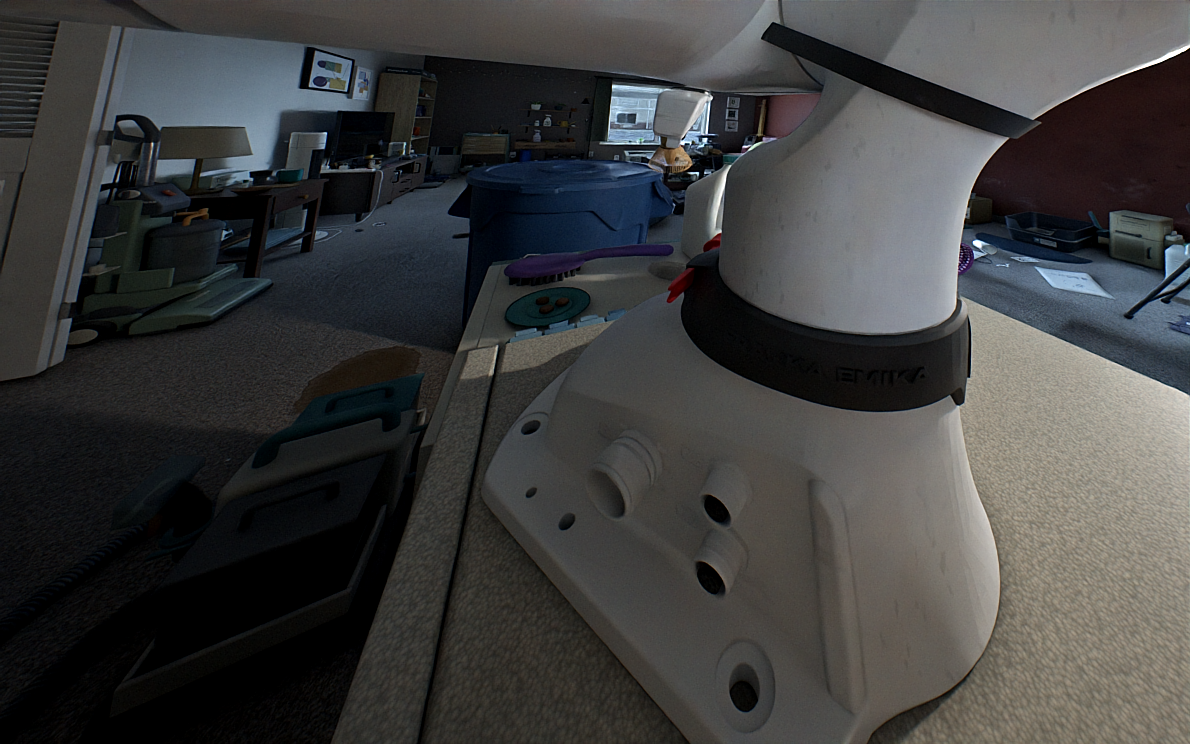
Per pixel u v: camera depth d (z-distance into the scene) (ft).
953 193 0.427
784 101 19.603
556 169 4.307
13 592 1.785
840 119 0.404
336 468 1.944
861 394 0.382
